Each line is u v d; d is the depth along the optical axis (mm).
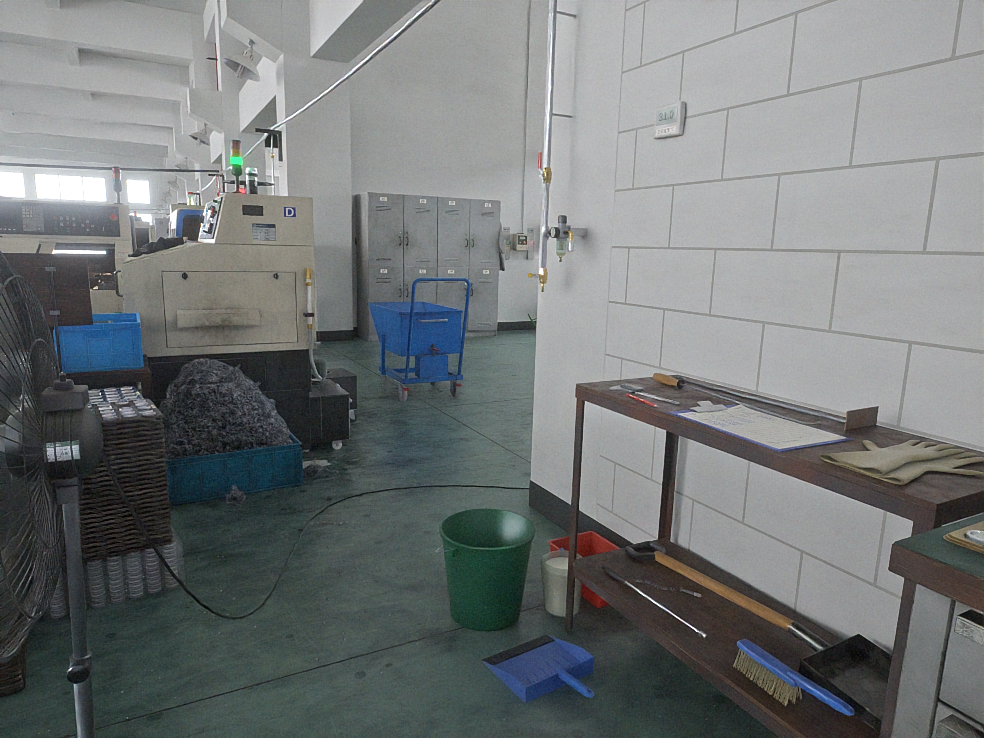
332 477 3327
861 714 1346
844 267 1595
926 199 1419
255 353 3413
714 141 1926
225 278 3252
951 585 835
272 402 3278
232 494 2966
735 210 1875
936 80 1386
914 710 913
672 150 2079
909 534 1499
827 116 1608
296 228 3370
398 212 7887
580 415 1899
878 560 1568
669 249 2120
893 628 1547
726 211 1904
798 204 1695
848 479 1171
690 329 2062
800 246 1698
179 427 2938
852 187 1564
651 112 2152
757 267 1821
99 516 2079
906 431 1489
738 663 1502
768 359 1809
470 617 2029
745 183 1838
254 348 3378
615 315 2387
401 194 7884
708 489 2039
